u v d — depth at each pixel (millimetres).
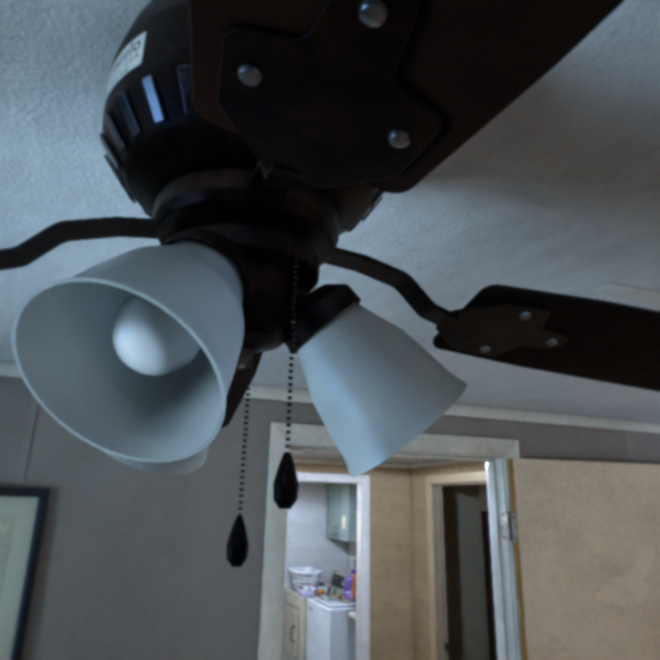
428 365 384
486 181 611
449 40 169
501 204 657
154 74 347
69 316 294
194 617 1460
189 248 307
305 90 201
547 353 505
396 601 4229
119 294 326
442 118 202
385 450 362
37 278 911
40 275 898
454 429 1896
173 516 1509
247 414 1659
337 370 377
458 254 789
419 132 207
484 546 4761
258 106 216
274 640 1499
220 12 181
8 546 1356
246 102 215
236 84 207
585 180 605
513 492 1852
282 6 172
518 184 616
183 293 257
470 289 914
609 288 886
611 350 499
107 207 684
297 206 371
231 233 363
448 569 4449
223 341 267
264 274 378
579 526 1855
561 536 1830
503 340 479
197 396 317
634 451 2152
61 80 478
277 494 319
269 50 187
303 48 182
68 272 884
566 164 578
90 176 620
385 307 1006
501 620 1812
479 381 1574
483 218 690
